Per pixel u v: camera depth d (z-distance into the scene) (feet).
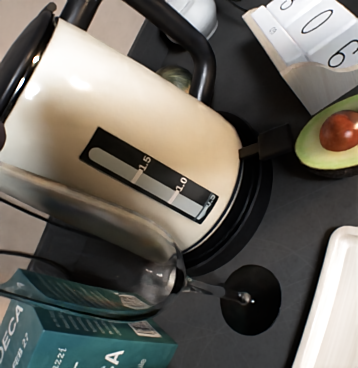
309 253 0.758
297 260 0.773
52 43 0.574
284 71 0.788
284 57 0.808
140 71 0.730
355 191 0.734
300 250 0.778
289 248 0.802
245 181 0.879
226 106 1.200
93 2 0.725
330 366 0.597
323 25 0.764
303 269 0.752
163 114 0.719
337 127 0.654
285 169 0.906
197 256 0.947
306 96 0.847
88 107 0.609
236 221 0.898
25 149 0.592
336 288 0.660
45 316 0.703
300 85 0.815
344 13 0.728
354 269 0.648
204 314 0.901
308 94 0.842
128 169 0.682
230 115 1.057
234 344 0.795
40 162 0.617
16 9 1.237
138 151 0.679
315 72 0.786
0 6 1.191
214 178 0.804
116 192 0.703
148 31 1.633
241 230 0.852
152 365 0.867
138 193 0.720
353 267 0.652
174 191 0.751
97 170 0.660
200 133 0.788
